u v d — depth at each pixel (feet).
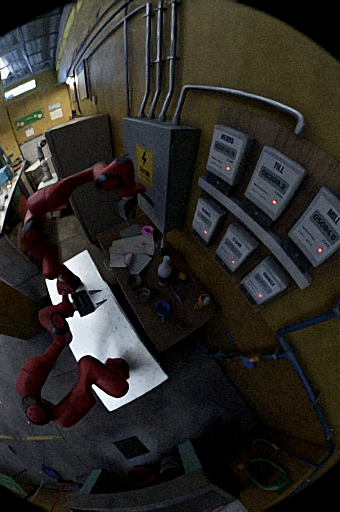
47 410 0.886
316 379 0.994
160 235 4.061
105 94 2.645
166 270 2.792
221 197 1.627
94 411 3.501
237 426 3.019
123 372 2.328
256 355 2.060
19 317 3.632
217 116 1.138
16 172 6.665
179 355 4.754
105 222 6.670
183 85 1.112
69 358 4.497
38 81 7.021
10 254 4.602
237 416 3.281
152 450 2.689
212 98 1.006
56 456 1.812
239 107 0.868
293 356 1.284
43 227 1.866
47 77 7.282
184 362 4.617
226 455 2.075
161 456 2.511
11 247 4.450
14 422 2.241
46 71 6.242
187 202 2.491
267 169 0.915
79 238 7.378
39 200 1.590
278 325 1.685
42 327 4.745
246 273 1.935
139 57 1.059
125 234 4.056
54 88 5.070
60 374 4.123
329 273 0.844
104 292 3.586
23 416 2.632
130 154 2.424
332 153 0.424
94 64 1.905
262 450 1.440
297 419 1.212
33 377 1.141
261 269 1.465
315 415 0.772
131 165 1.818
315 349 1.076
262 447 1.571
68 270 3.196
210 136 1.400
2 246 4.122
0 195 5.321
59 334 1.779
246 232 1.603
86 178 2.003
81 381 1.491
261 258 1.596
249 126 0.908
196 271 3.354
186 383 4.208
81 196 5.032
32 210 1.630
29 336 4.514
